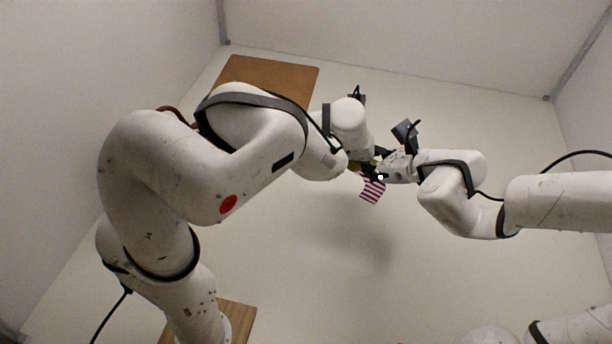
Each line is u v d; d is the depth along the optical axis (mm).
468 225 723
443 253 1059
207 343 779
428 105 1482
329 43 1586
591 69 1318
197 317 660
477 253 1065
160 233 479
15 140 761
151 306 922
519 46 1422
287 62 1616
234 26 1628
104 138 1031
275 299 949
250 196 463
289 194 1165
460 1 1354
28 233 842
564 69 1447
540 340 525
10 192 775
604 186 497
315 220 1108
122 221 458
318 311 936
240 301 942
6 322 832
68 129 895
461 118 1441
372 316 935
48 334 869
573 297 995
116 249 557
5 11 686
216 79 1518
